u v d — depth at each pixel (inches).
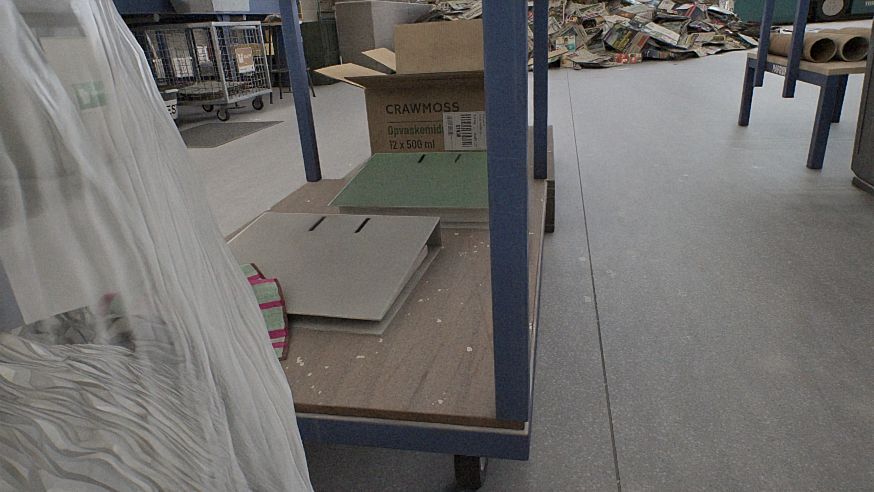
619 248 54.02
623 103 136.68
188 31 168.71
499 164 16.80
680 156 85.23
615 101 140.52
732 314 41.29
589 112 127.92
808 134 92.86
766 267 48.13
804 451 28.50
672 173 76.91
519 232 17.47
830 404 31.62
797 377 34.02
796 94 131.08
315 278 30.13
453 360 24.12
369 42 237.28
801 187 67.55
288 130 132.42
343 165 94.73
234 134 130.05
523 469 28.51
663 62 227.85
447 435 21.00
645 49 236.28
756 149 86.02
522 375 19.38
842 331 38.33
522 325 18.66
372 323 27.40
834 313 40.54
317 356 25.14
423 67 68.76
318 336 26.77
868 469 27.21
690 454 28.76
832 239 52.71
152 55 310.82
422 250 33.84
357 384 22.96
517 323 18.67
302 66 50.76
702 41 241.81
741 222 58.24
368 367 24.05
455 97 57.63
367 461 29.76
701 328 39.78
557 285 47.53
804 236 53.79
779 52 86.39
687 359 36.42
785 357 35.97
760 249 51.66
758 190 67.59
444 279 31.76
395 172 45.85
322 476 28.99
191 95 152.03
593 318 42.03
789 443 29.06
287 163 99.02
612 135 102.82
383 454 30.16
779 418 30.82
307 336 26.84
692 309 42.33
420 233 33.80
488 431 20.60
